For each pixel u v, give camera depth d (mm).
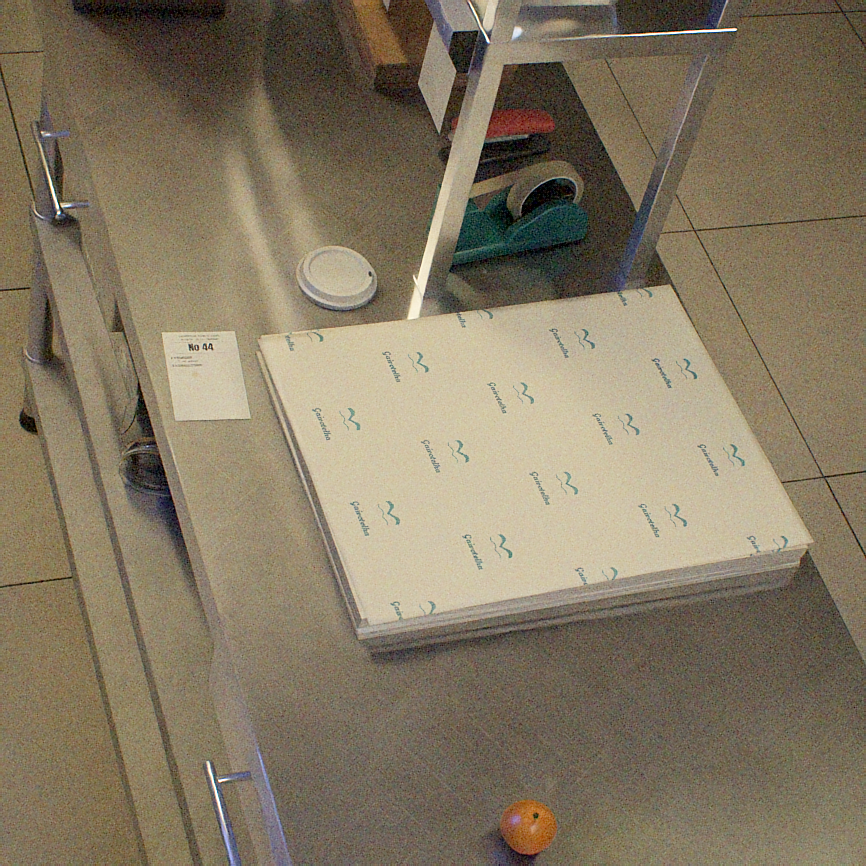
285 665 1996
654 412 2257
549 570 2087
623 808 1962
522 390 2241
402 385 2213
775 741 2046
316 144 2489
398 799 1923
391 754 1953
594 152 2576
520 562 2087
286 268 2344
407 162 2499
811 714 2075
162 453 2181
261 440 2173
